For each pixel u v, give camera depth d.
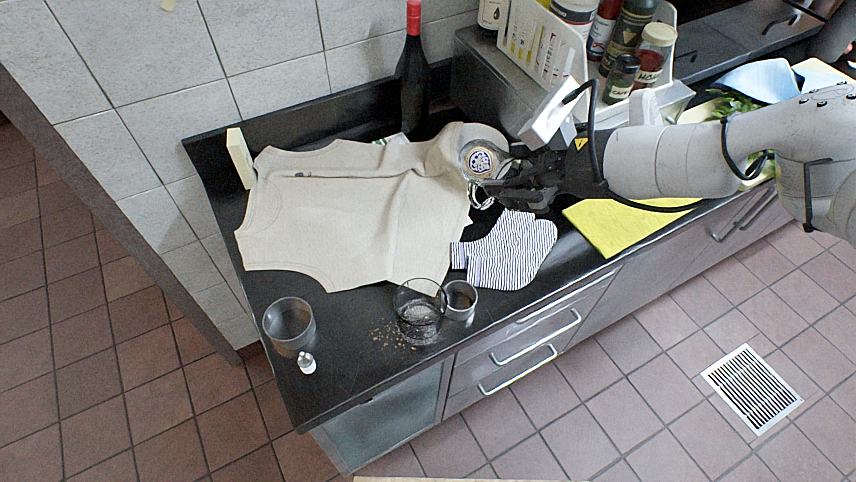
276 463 1.512
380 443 1.259
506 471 1.512
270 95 0.956
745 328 1.834
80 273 1.918
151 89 0.830
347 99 1.035
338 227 0.925
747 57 1.291
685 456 1.551
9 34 0.674
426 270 0.872
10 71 0.708
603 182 0.458
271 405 1.619
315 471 1.499
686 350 1.774
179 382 1.660
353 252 0.890
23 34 0.682
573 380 1.695
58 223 2.063
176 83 0.844
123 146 0.882
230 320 1.473
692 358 1.756
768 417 1.640
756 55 1.306
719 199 0.997
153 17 0.749
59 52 0.721
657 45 0.806
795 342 1.803
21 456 1.506
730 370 1.732
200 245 1.170
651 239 0.929
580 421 1.610
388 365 0.764
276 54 0.897
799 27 1.355
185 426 1.572
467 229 0.934
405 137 1.089
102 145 0.861
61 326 1.775
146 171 0.944
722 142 0.377
